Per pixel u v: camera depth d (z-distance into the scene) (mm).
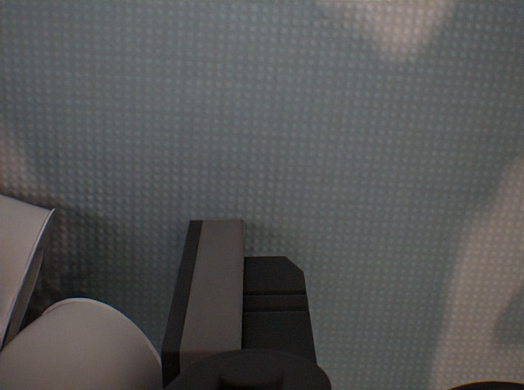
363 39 97
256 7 95
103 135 101
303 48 97
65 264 109
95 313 85
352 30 96
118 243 108
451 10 96
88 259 109
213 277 84
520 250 111
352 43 97
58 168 103
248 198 106
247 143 102
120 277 110
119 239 108
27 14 94
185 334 72
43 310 112
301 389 61
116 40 96
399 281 113
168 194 105
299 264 111
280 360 65
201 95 99
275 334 80
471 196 107
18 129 100
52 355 80
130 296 112
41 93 98
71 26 95
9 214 93
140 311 113
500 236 110
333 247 110
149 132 101
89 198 105
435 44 98
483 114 102
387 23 96
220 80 99
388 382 121
